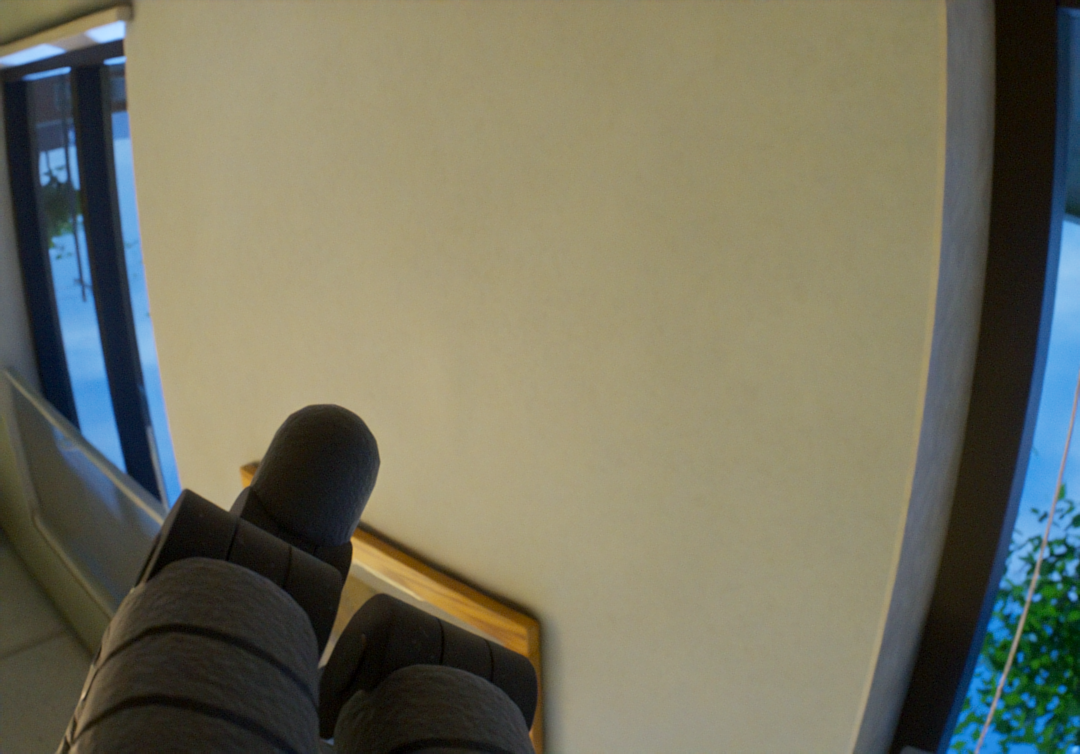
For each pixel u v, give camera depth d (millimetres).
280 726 71
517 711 101
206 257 882
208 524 98
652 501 544
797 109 427
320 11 669
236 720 67
